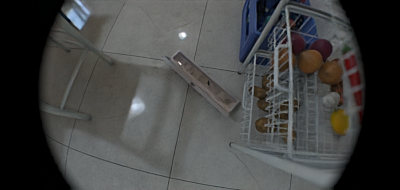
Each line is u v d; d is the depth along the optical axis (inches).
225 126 28.46
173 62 30.45
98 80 31.19
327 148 18.36
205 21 35.82
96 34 34.92
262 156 12.62
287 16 12.97
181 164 26.41
